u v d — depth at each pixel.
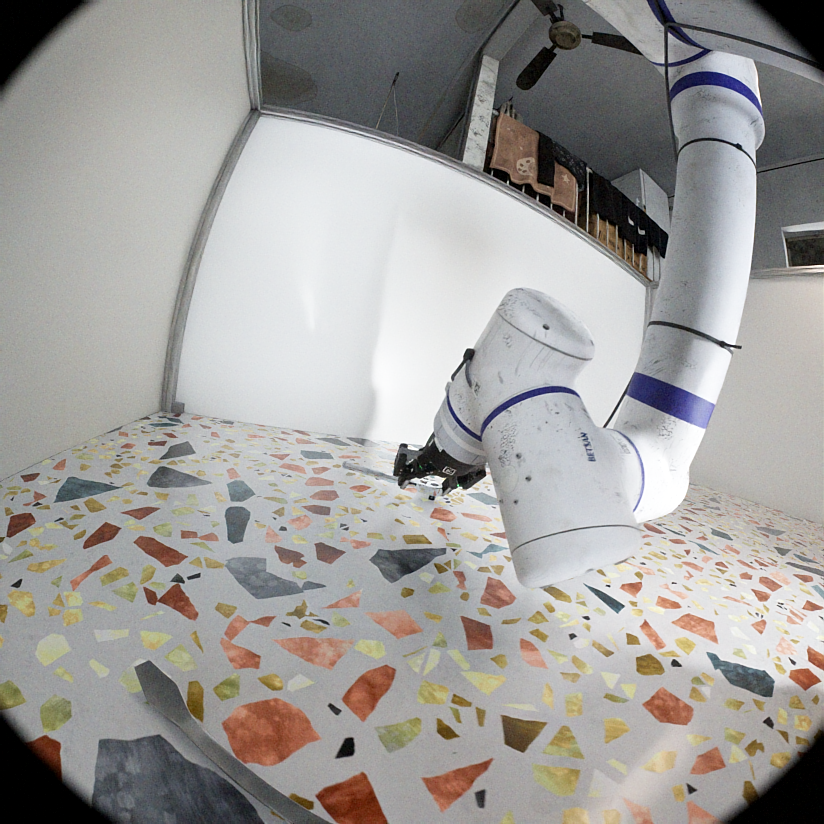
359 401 0.860
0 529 0.095
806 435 0.556
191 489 0.329
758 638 0.137
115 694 0.065
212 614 0.160
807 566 0.235
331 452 0.667
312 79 1.911
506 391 0.247
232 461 0.466
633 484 0.208
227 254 0.674
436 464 0.396
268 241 0.708
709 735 0.067
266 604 0.191
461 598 0.252
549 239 1.030
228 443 0.551
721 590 0.240
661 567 0.319
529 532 0.187
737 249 0.172
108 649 0.088
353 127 0.700
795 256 1.284
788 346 0.642
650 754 0.073
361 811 0.057
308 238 0.746
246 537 0.273
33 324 0.182
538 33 1.161
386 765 0.086
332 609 0.207
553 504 0.182
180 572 0.187
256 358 0.744
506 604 0.248
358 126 0.705
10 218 0.098
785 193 1.133
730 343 0.197
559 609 0.241
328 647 0.167
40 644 0.055
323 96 2.169
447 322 0.924
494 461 0.239
